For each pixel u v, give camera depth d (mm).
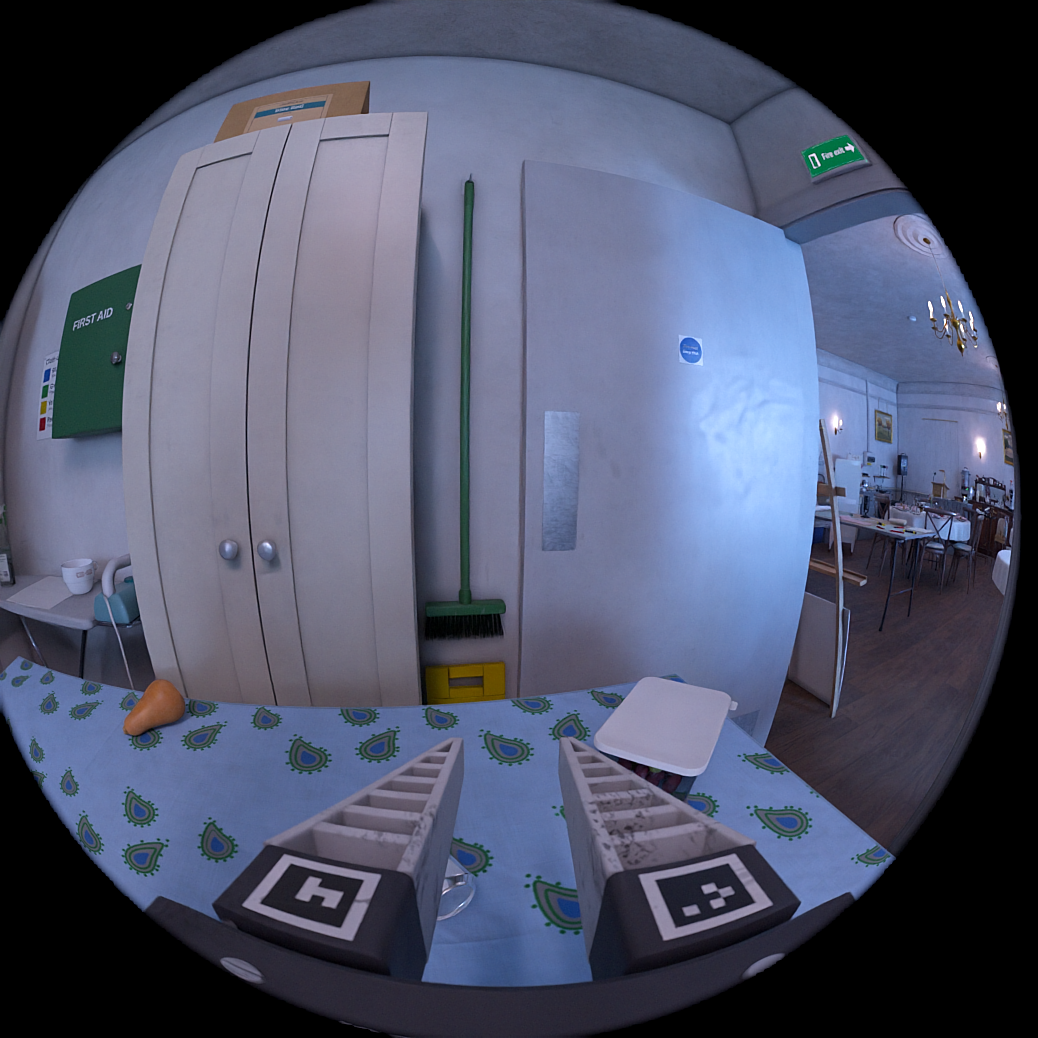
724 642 1270
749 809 369
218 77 589
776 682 1407
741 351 1131
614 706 633
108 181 725
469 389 1109
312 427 683
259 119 585
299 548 709
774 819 340
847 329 4506
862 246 2262
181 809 332
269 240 606
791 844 291
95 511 987
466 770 491
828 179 750
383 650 751
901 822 668
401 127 602
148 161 776
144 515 639
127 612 749
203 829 315
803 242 1130
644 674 1242
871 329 4156
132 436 613
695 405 1135
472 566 1213
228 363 632
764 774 423
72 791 246
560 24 677
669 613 1220
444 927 258
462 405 1107
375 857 66
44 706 377
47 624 977
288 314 638
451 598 1217
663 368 1107
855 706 1610
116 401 831
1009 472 2996
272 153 566
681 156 1116
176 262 581
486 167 1038
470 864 340
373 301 660
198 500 664
